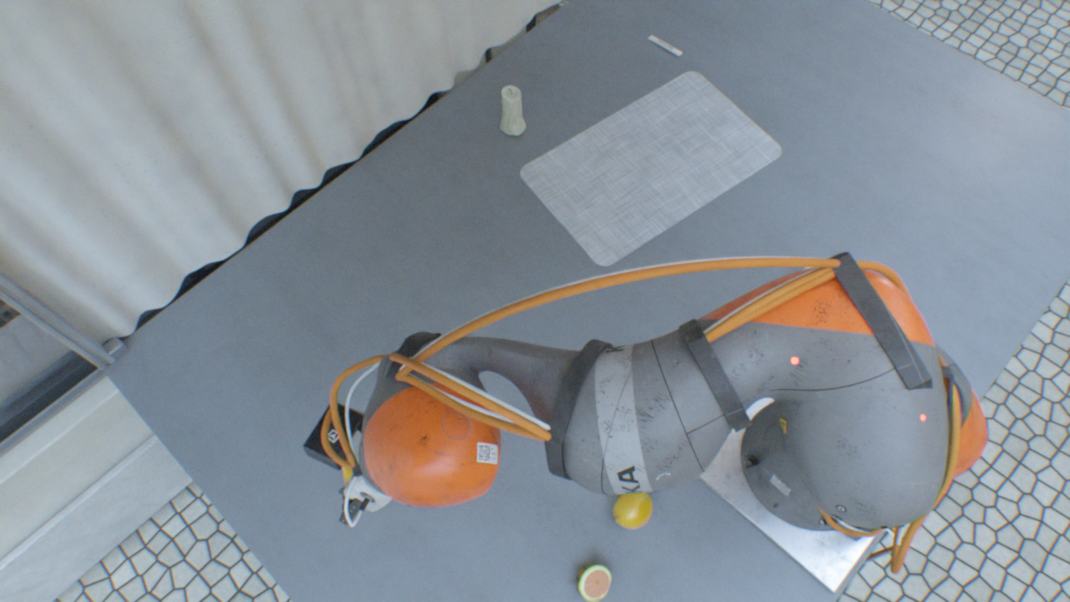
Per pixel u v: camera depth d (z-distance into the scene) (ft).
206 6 3.913
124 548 6.768
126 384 4.719
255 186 5.007
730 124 5.593
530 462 4.424
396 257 5.116
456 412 2.212
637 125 5.609
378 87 5.301
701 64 5.891
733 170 5.391
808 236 5.119
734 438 4.417
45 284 4.222
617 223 5.200
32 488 5.315
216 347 4.827
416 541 4.226
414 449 2.126
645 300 4.916
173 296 5.000
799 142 5.503
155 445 6.243
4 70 3.381
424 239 5.180
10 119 3.503
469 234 5.191
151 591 6.588
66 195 3.940
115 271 4.522
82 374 5.347
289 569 4.171
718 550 4.166
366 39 4.913
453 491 2.161
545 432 2.064
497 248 5.131
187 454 4.496
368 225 5.245
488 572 4.139
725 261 1.819
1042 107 5.606
